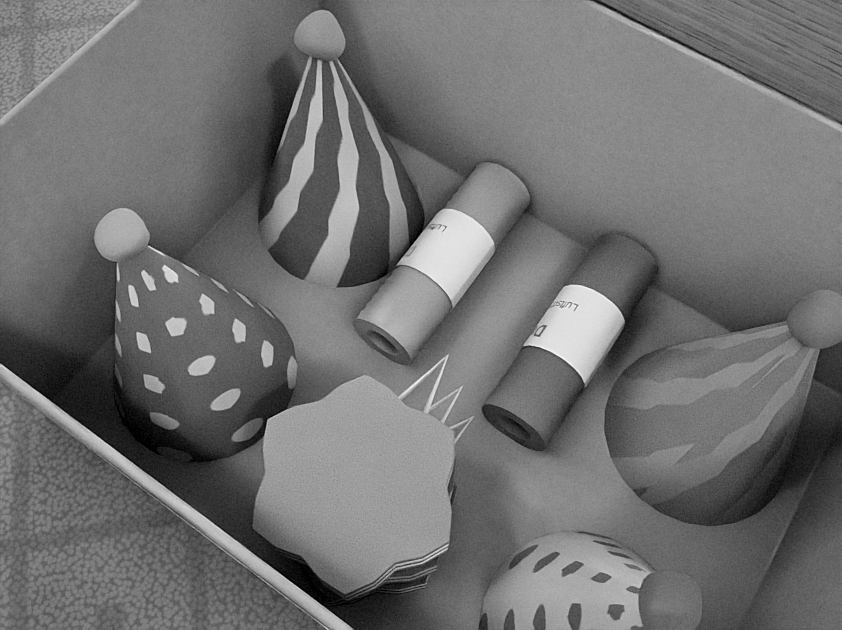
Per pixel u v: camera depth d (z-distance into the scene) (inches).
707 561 18.95
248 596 18.61
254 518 15.71
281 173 19.90
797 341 14.62
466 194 21.17
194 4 16.92
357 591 15.44
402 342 19.53
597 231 21.43
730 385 16.17
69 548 18.98
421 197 22.75
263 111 21.45
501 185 21.20
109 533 19.14
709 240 19.05
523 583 17.06
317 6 20.95
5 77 24.66
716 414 16.71
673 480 18.51
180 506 11.64
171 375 17.30
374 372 20.75
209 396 18.11
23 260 16.67
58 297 18.30
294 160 19.14
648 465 18.84
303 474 16.08
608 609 13.55
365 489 15.98
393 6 19.24
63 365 19.90
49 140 15.50
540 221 22.64
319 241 20.60
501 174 21.32
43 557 18.89
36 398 12.27
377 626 18.24
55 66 24.86
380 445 16.35
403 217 21.31
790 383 15.36
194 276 16.77
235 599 18.58
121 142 17.30
